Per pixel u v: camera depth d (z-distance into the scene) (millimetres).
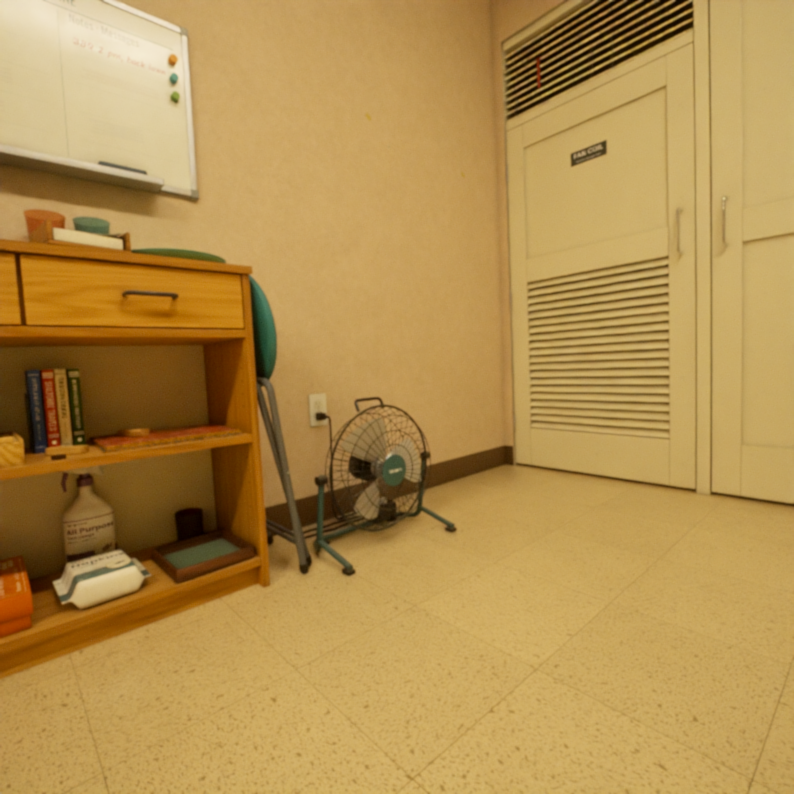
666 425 1798
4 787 598
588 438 2034
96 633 923
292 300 1524
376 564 1240
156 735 679
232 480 1230
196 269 1015
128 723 705
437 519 1494
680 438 1757
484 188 2203
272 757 632
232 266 1057
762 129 1503
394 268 1825
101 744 665
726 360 1624
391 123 1798
